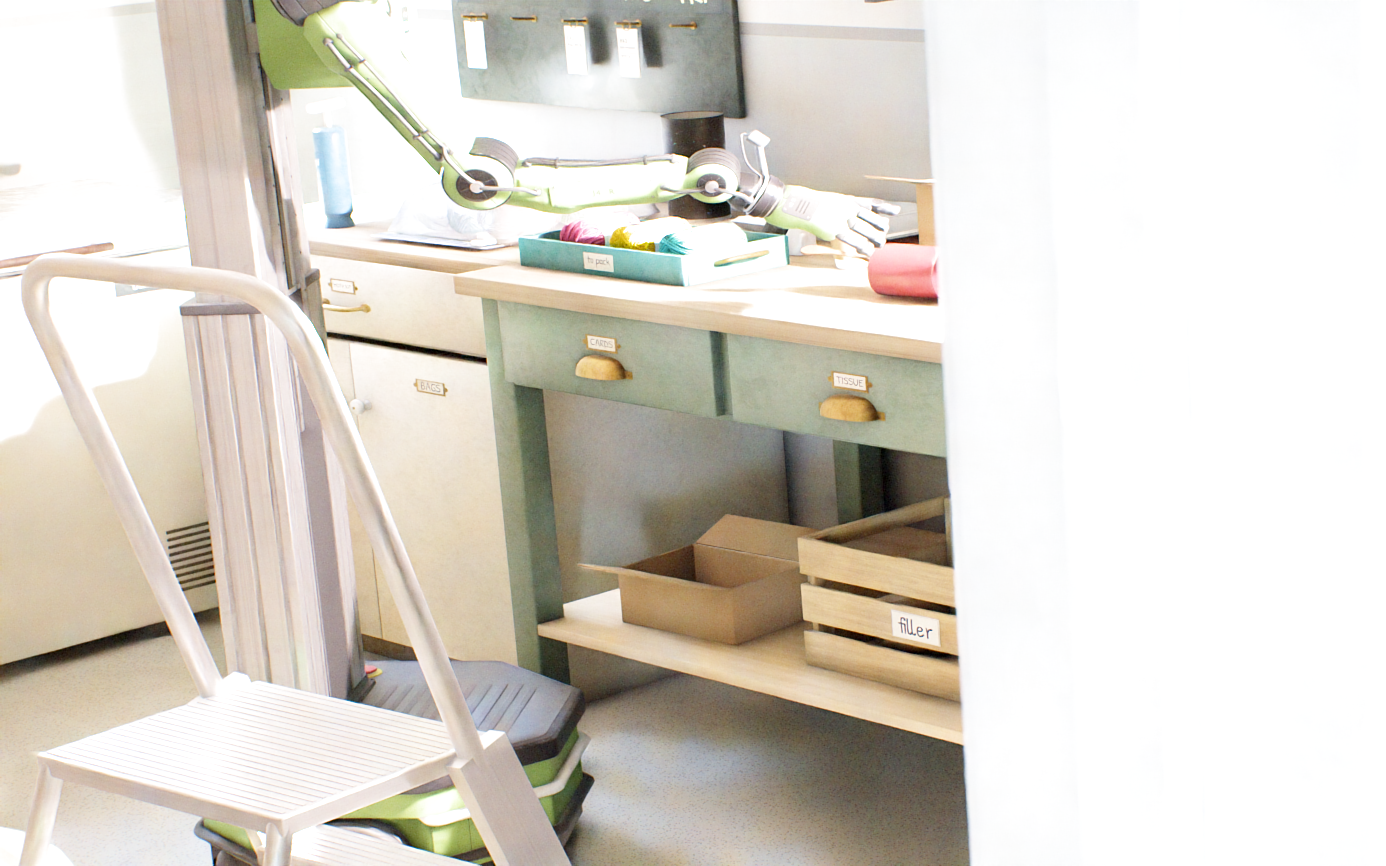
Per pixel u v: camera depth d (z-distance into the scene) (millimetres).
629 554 4967
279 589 4080
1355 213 668
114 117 5995
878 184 4869
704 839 4325
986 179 741
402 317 4899
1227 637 726
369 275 4932
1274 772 727
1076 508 732
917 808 4402
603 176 3876
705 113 5030
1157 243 697
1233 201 691
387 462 5029
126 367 5302
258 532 4059
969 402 765
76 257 2574
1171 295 703
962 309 758
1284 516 704
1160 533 716
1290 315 688
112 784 2655
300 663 4109
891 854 4230
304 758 2665
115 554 5354
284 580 4080
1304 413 692
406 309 4886
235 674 2893
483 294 4387
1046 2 698
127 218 5317
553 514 4538
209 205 3942
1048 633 767
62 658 5368
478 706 4264
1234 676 727
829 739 4718
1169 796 736
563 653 4600
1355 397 681
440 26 5544
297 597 4080
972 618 784
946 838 4279
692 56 5072
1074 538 735
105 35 5952
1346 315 677
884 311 3979
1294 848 728
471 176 3859
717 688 4997
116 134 6005
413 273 4848
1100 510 727
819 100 4913
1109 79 691
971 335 758
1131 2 681
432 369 4875
